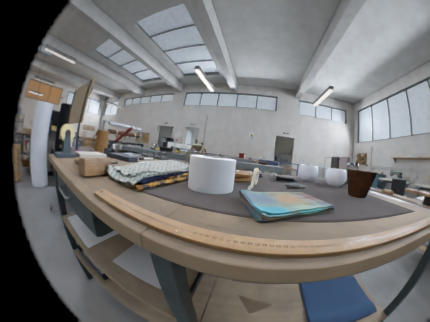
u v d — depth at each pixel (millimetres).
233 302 427
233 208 305
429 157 1774
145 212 184
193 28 2917
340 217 282
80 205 180
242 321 315
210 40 2968
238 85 6538
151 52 3534
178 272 185
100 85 4837
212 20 2289
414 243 113
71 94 3437
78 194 146
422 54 1209
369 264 120
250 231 214
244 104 6627
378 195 519
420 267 155
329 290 473
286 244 171
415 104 2345
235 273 128
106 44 2209
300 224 252
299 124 6397
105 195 178
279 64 4515
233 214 272
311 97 6373
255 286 557
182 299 174
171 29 2769
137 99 6959
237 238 177
